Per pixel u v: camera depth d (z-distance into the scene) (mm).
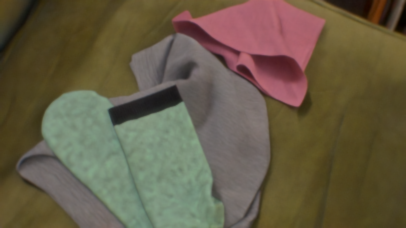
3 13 618
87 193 561
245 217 566
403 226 580
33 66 614
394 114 621
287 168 591
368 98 622
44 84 605
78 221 550
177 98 578
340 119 610
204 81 574
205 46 622
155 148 564
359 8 1187
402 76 639
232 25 630
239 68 608
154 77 605
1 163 569
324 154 597
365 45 649
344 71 629
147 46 631
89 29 631
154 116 576
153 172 560
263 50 602
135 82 612
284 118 608
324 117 609
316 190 584
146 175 559
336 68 630
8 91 603
